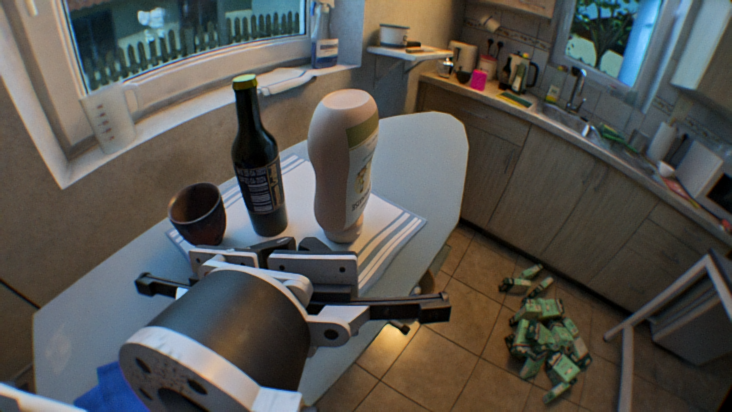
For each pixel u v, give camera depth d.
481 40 1.334
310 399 0.178
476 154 1.238
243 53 0.589
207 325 0.054
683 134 0.635
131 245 0.276
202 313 0.058
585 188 0.898
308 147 0.223
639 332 0.815
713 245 0.424
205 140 0.498
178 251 0.285
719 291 0.275
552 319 0.981
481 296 1.177
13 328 0.163
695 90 0.424
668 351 0.645
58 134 0.278
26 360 0.178
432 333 1.030
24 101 0.161
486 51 1.355
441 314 0.101
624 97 0.938
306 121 0.738
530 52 1.169
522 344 0.843
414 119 0.645
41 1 0.137
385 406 0.769
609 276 0.928
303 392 0.181
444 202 0.396
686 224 0.527
